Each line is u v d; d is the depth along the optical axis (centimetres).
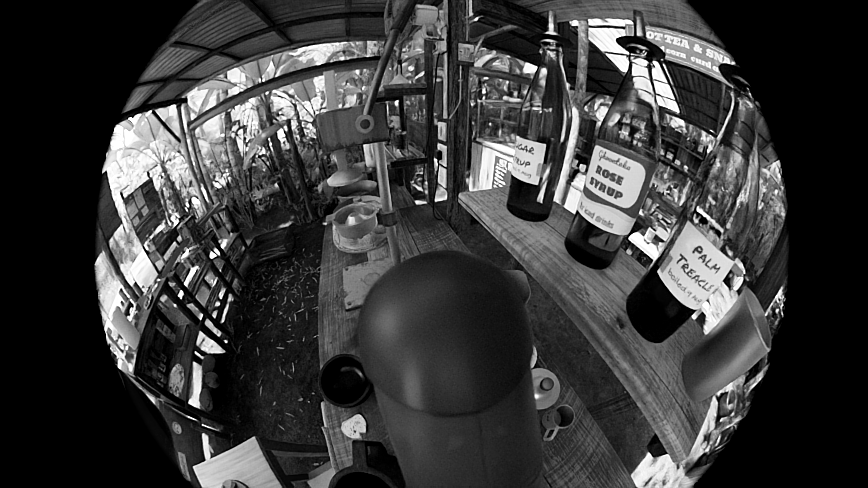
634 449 46.1
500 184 236.6
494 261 196.0
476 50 166.8
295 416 79.0
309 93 233.5
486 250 209.1
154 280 117.6
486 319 7.0
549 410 31.9
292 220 261.6
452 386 6.1
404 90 71.2
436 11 37.9
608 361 13.0
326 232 87.6
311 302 153.1
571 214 30.6
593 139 284.3
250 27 37.9
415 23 41.4
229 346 96.4
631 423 63.0
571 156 127.6
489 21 119.0
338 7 61.5
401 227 89.8
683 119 110.9
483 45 185.2
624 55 87.1
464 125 70.1
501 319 7.2
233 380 81.9
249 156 193.7
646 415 7.6
